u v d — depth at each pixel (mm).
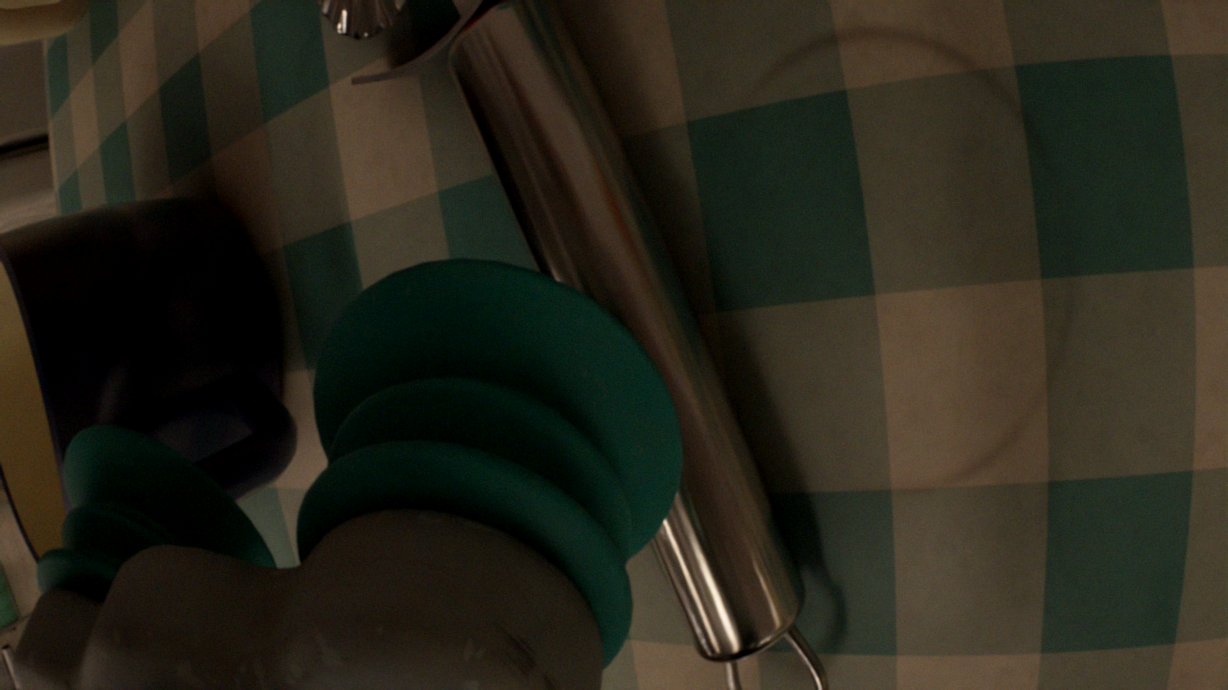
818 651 153
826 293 135
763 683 162
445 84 165
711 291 146
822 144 128
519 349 55
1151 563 111
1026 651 129
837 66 123
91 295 159
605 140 133
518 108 130
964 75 112
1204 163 91
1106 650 119
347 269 195
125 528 68
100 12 243
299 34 185
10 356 195
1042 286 113
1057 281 112
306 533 53
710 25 132
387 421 53
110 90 247
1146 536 111
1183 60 88
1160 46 90
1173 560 108
